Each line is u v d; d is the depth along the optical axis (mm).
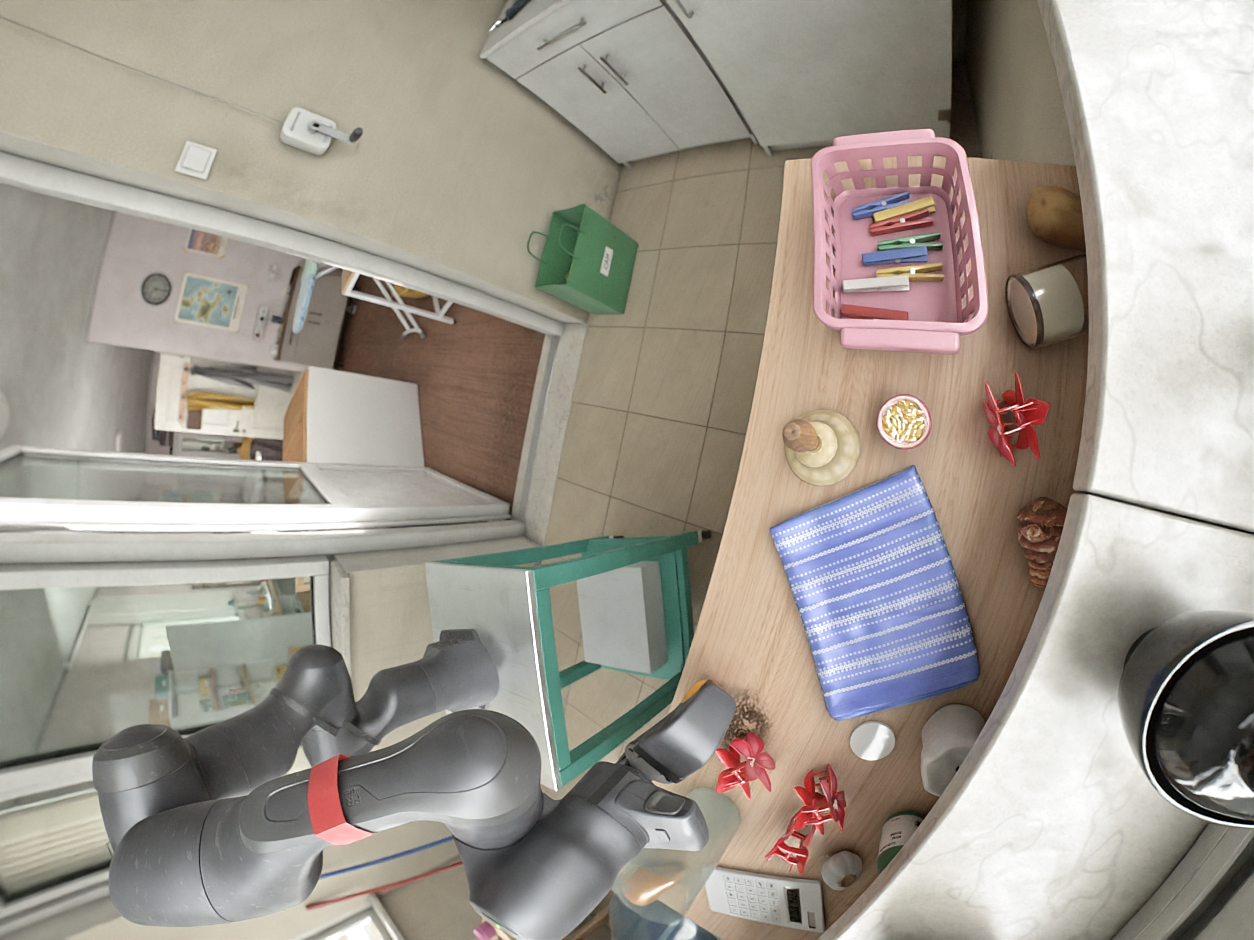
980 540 292
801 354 420
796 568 394
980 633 278
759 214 1244
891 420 335
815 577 384
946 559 304
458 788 213
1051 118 292
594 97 1144
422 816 202
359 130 722
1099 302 147
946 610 296
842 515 373
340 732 480
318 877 183
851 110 835
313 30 601
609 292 1486
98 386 2362
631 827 253
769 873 355
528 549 1146
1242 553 80
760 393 448
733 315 1299
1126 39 95
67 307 1498
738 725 424
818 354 408
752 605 434
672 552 1144
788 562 400
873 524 355
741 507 454
